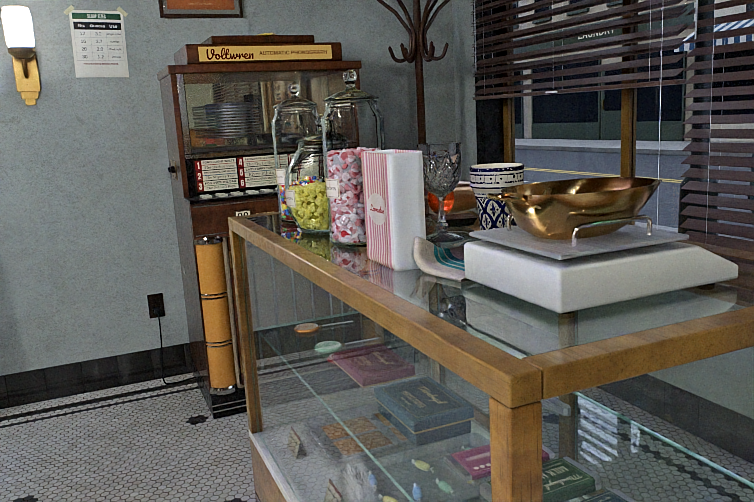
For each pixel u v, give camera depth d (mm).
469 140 3610
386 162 985
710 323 694
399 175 989
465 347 664
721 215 2189
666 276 785
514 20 3062
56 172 2978
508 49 3099
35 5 2849
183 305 3288
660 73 2348
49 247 3014
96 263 3102
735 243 2160
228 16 3143
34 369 3068
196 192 2793
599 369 625
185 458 2491
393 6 3473
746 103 2067
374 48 3468
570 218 778
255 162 2870
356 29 3414
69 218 3028
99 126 3018
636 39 2418
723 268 820
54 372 3097
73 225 3039
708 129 2219
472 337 692
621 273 757
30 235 2976
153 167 3134
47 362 3085
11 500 2271
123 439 2671
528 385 595
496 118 3469
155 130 3113
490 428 625
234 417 2814
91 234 3074
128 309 3189
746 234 2107
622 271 757
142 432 2723
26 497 2285
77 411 2963
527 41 2986
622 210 794
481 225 1127
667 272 785
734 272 829
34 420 2895
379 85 3510
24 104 2889
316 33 3337
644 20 2381
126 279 3164
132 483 2336
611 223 782
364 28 3430
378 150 1086
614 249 756
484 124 3448
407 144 3624
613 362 630
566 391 613
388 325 818
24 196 2944
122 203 3106
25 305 3012
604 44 2567
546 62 2876
